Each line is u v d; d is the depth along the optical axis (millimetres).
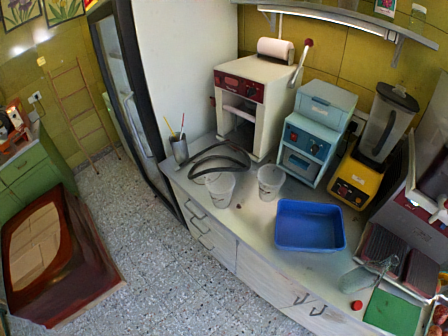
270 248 545
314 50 672
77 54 1400
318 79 733
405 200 409
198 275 1237
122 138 1851
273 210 645
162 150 874
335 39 583
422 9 240
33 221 937
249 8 749
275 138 815
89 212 1513
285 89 673
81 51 1416
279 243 497
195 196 697
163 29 584
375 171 518
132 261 1285
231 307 1059
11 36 758
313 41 651
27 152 1042
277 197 684
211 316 1011
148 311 1006
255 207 657
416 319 259
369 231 512
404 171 423
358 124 690
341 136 623
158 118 774
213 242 990
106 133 1905
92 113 1843
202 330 934
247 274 898
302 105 623
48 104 1387
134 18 487
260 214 636
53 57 1217
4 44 735
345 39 555
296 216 616
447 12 209
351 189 581
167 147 889
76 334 737
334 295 410
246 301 1089
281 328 920
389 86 432
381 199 531
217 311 1039
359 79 600
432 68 358
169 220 1580
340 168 599
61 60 1297
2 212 919
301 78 738
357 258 460
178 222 1567
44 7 866
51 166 1271
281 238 562
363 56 540
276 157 836
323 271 471
